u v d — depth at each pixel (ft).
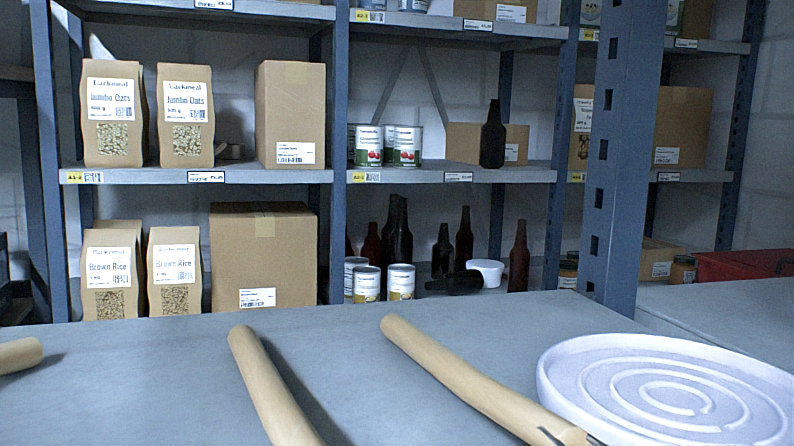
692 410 0.803
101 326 1.226
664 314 1.457
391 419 0.894
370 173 4.807
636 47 1.405
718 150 6.352
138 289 4.575
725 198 6.078
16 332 1.179
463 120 6.371
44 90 4.000
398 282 5.189
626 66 1.413
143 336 1.181
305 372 1.044
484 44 6.241
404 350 1.077
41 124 4.031
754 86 5.915
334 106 4.644
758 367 0.926
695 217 6.671
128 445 0.802
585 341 1.007
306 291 5.135
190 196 5.657
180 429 0.846
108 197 5.439
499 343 1.208
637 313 1.544
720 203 6.139
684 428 0.761
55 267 4.217
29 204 5.029
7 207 5.203
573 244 7.093
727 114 6.242
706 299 1.592
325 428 0.862
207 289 5.630
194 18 5.297
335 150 4.683
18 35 4.653
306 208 5.440
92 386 0.965
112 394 0.941
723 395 0.860
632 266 1.519
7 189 5.178
